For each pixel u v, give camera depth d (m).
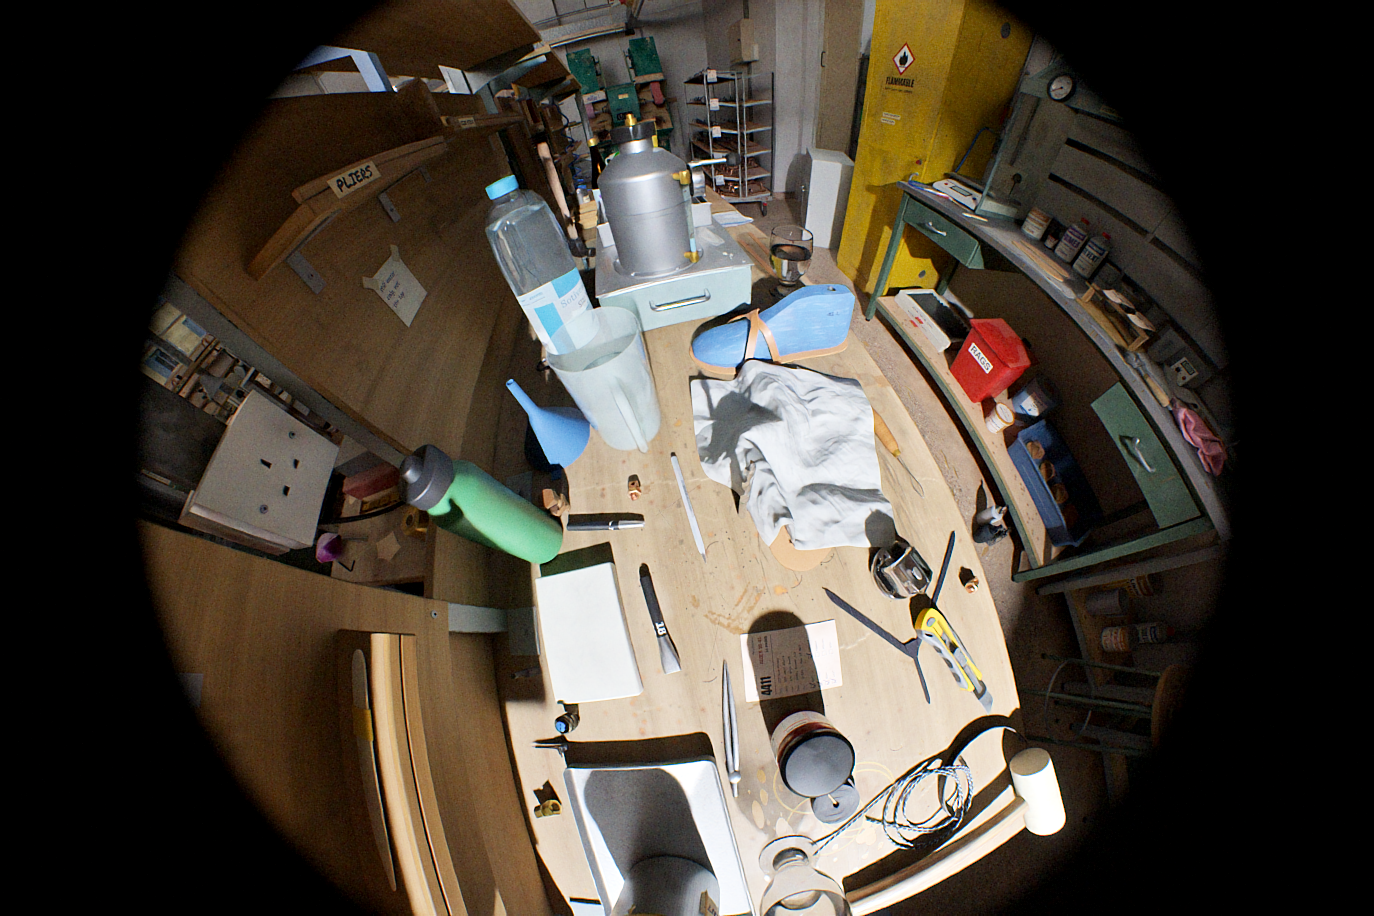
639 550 0.352
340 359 0.149
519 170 0.572
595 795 0.217
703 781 0.221
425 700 0.154
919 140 0.779
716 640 0.297
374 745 0.078
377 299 0.185
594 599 0.311
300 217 0.063
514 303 0.584
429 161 0.166
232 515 0.068
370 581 0.422
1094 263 0.461
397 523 0.477
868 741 0.218
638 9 1.193
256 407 0.089
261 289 0.074
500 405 0.484
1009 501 0.908
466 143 0.299
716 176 2.134
